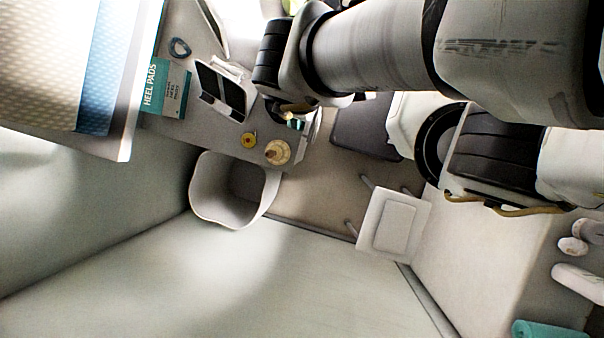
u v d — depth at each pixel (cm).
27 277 63.8
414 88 11.5
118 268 80.2
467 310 96.8
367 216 127.7
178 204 129.1
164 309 70.0
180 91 76.9
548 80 5.8
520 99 6.8
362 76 13.0
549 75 5.7
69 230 71.6
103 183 78.5
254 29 79.5
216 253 106.2
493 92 7.5
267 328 74.5
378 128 144.5
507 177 22.1
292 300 90.8
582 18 5.0
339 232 177.0
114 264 81.4
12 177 54.2
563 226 76.1
